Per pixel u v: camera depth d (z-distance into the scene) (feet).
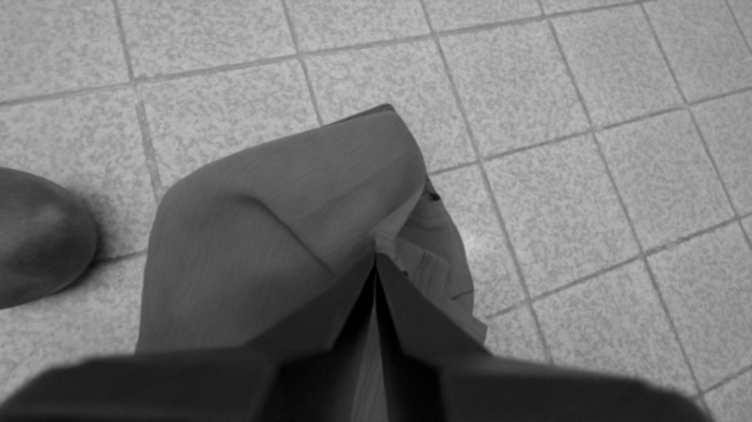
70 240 0.447
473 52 0.759
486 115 0.734
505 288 0.666
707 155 0.832
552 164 0.742
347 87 0.684
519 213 0.704
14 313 0.510
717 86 0.885
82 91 0.588
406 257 0.567
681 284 0.746
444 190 0.682
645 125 0.813
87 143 0.574
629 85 0.828
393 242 0.337
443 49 0.746
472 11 0.780
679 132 0.829
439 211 0.561
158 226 0.503
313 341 0.171
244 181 0.482
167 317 0.514
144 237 0.563
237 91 0.640
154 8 0.640
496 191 0.703
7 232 0.383
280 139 0.531
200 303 0.534
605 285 0.710
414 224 0.574
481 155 0.713
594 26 0.843
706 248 0.778
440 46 0.746
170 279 0.516
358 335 0.245
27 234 0.399
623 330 0.698
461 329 0.186
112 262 0.547
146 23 0.632
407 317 0.198
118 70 0.606
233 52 0.653
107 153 0.577
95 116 0.584
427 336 0.178
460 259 0.634
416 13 0.750
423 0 0.760
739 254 0.793
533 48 0.794
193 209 0.496
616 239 0.736
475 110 0.731
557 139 0.757
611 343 0.687
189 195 0.488
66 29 0.603
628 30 0.863
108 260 0.547
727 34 0.930
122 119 0.592
